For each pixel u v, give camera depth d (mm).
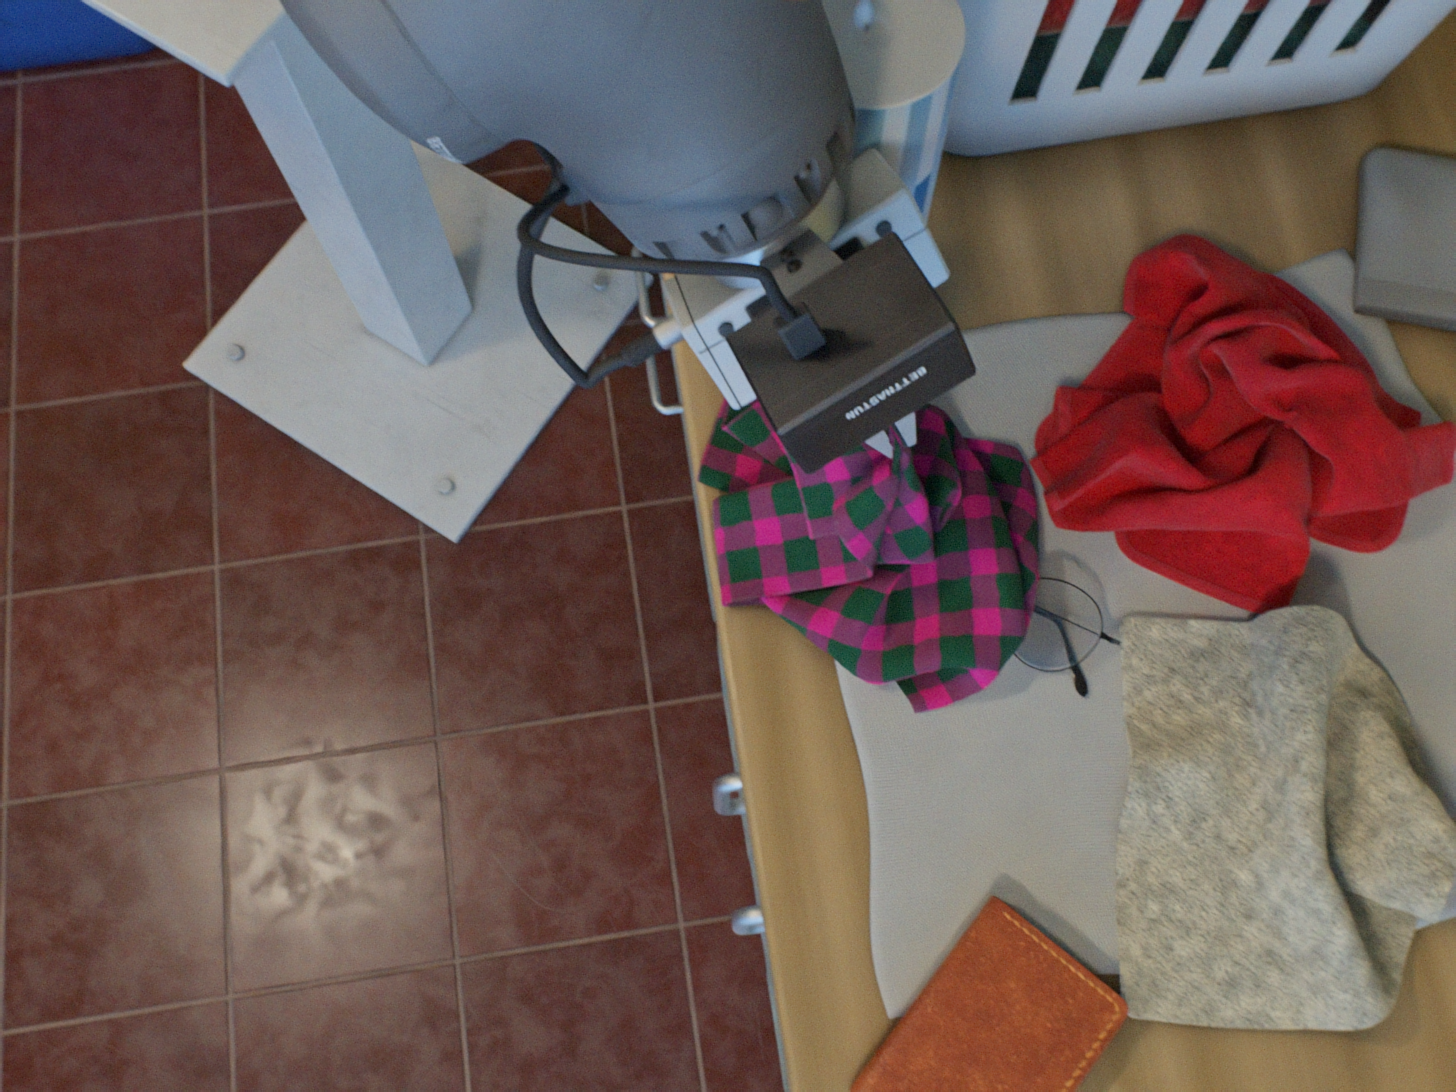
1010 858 616
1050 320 706
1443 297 699
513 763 1536
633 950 1469
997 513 642
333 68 406
